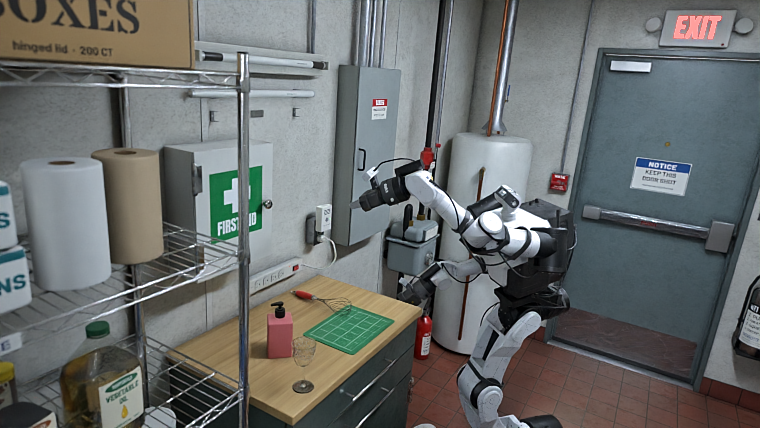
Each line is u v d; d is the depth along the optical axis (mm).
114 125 1298
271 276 1925
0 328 1165
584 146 3192
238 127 1082
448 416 2752
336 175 2209
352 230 2250
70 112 1198
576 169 3245
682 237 3088
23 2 732
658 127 3032
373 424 1863
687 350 3206
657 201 3117
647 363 3347
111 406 1013
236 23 1575
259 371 1533
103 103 1262
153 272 1496
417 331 3228
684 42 2782
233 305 1829
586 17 3046
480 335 2033
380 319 1904
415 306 2038
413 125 2809
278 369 1550
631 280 3290
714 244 2967
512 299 1910
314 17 1851
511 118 3404
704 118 2906
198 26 1454
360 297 2081
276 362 1586
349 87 2079
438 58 2582
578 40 3095
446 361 3278
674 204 3073
